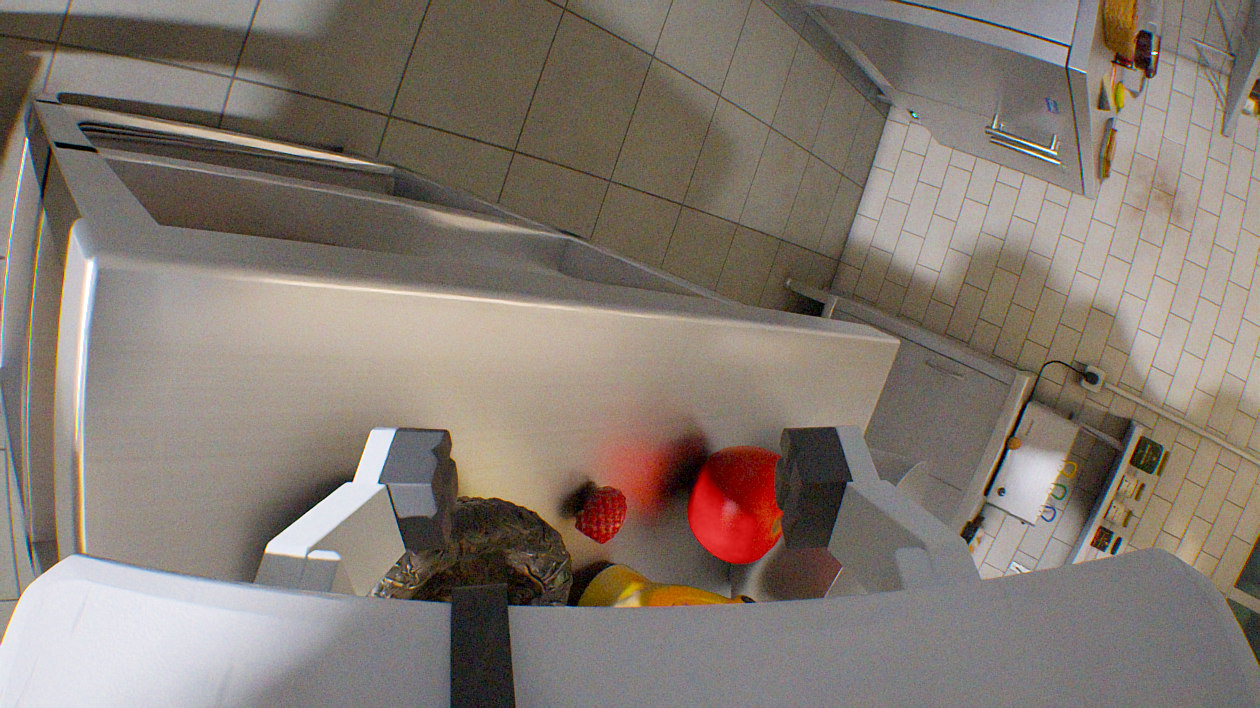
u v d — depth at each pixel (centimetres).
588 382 29.9
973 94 167.0
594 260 75.8
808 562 42.7
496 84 129.5
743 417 42.5
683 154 179.6
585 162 155.3
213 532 18.7
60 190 30.8
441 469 13.4
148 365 15.6
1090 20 112.5
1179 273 197.0
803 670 8.3
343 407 21.1
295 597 9.1
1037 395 230.5
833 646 8.6
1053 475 201.9
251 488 19.3
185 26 82.0
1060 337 225.8
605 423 31.9
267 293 17.7
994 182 241.3
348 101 108.4
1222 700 6.4
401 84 114.6
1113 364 212.9
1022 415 210.2
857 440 13.2
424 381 23.2
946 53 145.7
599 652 8.6
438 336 23.0
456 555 20.9
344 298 19.7
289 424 19.7
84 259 13.8
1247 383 178.6
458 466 25.9
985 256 243.8
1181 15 163.9
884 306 267.8
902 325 222.9
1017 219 236.1
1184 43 179.8
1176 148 195.7
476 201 87.0
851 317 233.9
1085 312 220.1
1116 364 212.2
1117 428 210.9
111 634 8.0
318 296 19.0
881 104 259.1
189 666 7.8
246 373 18.0
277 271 17.9
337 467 21.7
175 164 43.9
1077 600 8.7
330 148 109.5
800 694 8.0
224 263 16.7
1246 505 175.2
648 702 8.0
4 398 57.2
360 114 111.1
